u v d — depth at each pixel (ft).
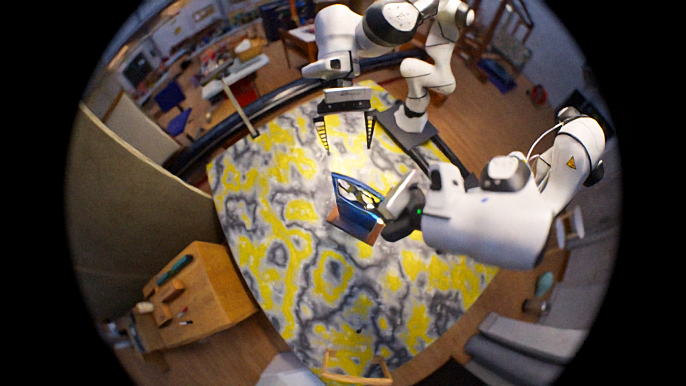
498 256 0.411
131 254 1.660
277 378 2.230
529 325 1.835
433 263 2.282
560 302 2.352
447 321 1.963
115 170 0.776
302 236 2.415
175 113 6.879
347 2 8.892
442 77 1.656
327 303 2.120
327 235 2.423
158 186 1.607
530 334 1.554
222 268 2.448
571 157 0.321
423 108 2.311
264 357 3.461
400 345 1.880
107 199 0.770
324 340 1.929
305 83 4.156
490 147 5.898
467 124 6.241
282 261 2.296
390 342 1.906
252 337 3.683
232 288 2.359
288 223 2.470
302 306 2.097
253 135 2.937
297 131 2.987
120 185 0.945
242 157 2.830
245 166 2.769
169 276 1.783
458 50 7.799
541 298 3.483
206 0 6.833
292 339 1.915
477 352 2.782
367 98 0.963
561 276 3.348
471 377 1.919
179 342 1.450
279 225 2.459
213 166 2.785
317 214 2.516
